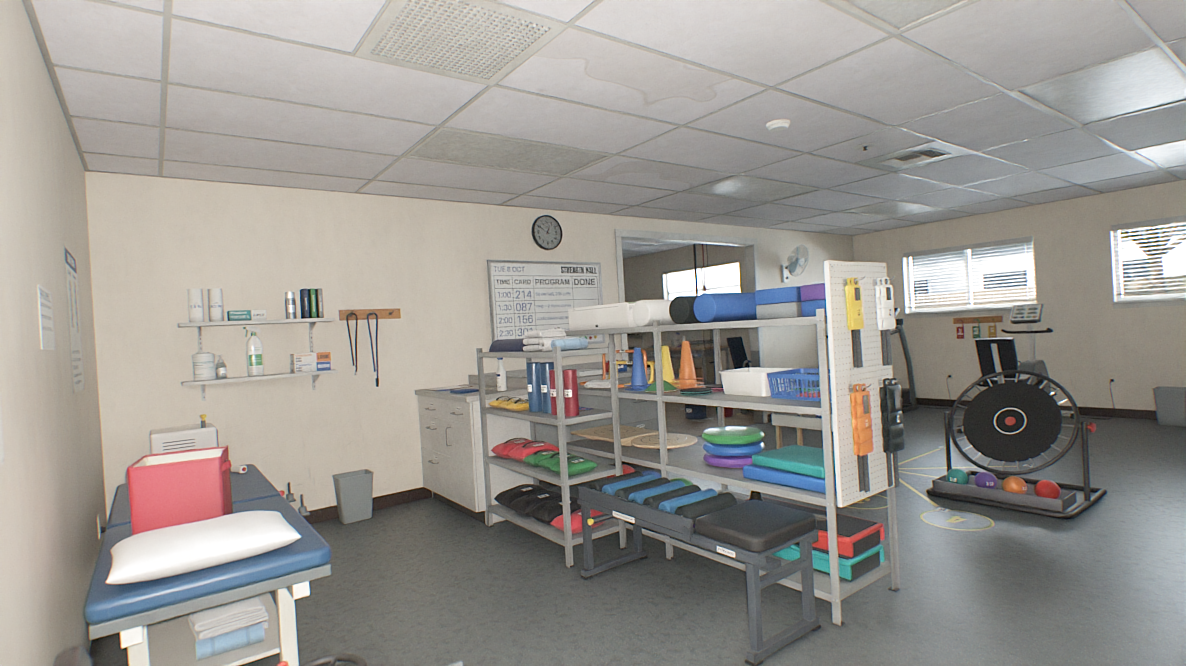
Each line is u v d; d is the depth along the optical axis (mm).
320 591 3090
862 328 2461
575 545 3545
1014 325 7084
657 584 2944
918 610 2530
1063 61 2809
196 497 2097
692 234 6661
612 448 3769
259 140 3258
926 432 6196
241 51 2271
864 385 2453
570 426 4930
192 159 3509
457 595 2951
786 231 7718
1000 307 7274
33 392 1671
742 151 4023
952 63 2754
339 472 4397
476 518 4152
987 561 2973
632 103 3046
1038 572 2814
